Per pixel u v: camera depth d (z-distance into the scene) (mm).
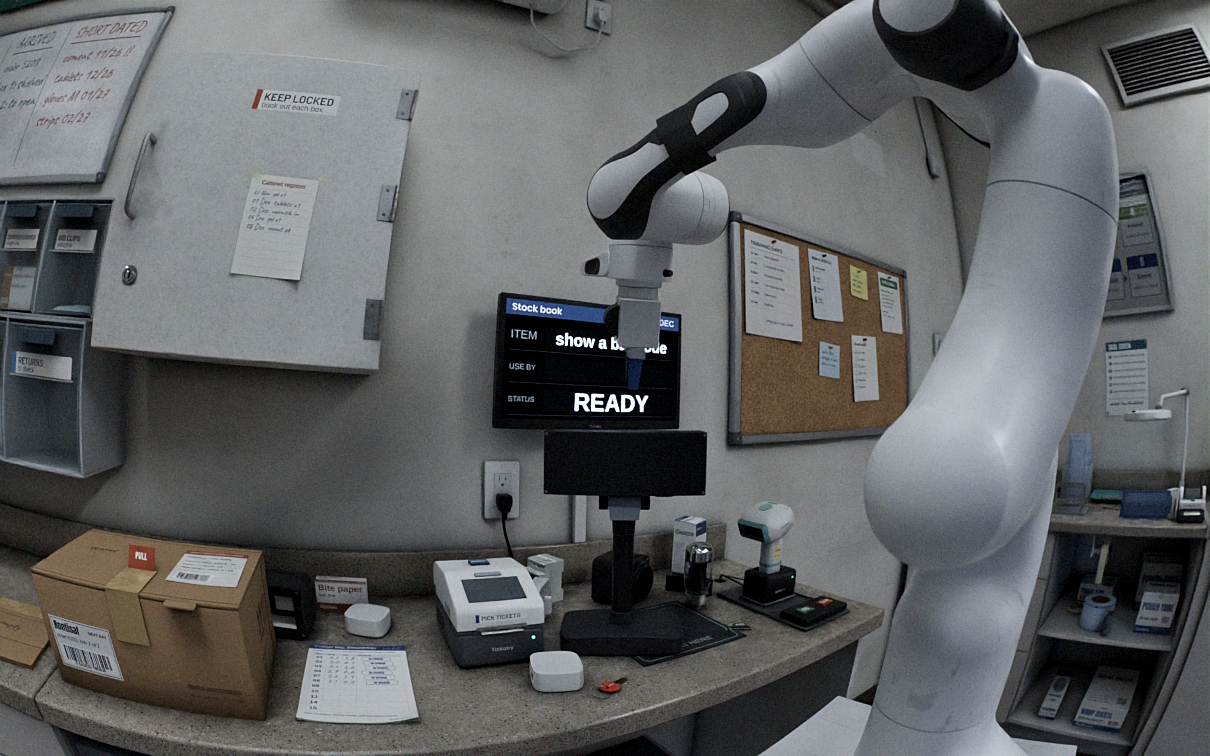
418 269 929
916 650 265
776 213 1400
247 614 416
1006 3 1387
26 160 468
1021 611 241
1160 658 712
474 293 980
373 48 889
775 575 869
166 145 502
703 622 804
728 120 440
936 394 253
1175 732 388
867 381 1537
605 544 1052
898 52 280
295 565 753
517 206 1032
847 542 1481
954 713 230
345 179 644
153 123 487
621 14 1201
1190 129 863
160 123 493
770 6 1531
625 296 700
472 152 991
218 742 296
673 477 725
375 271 662
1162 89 933
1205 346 923
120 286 471
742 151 1358
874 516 257
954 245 2034
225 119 550
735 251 1279
